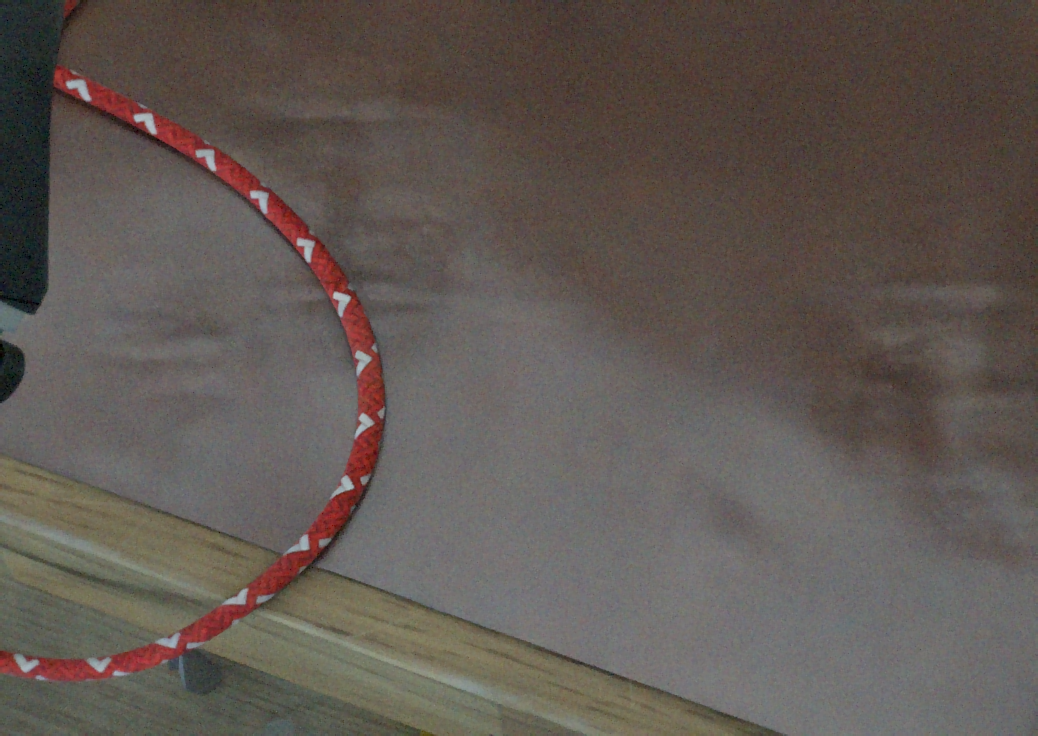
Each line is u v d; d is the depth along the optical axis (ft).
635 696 1.790
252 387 1.891
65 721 3.959
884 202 1.944
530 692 1.793
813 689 1.785
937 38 2.004
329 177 1.963
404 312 1.914
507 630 1.808
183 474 1.863
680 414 1.875
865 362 1.889
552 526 1.840
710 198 1.949
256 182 1.945
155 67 2.008
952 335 1.897
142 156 1.975
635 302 1.914
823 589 1.816
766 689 1.786
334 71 2.003
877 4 2.018
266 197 1.938
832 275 1.920
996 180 1.950
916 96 1.983
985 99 1.980
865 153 1.963
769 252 1.929
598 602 1.815
